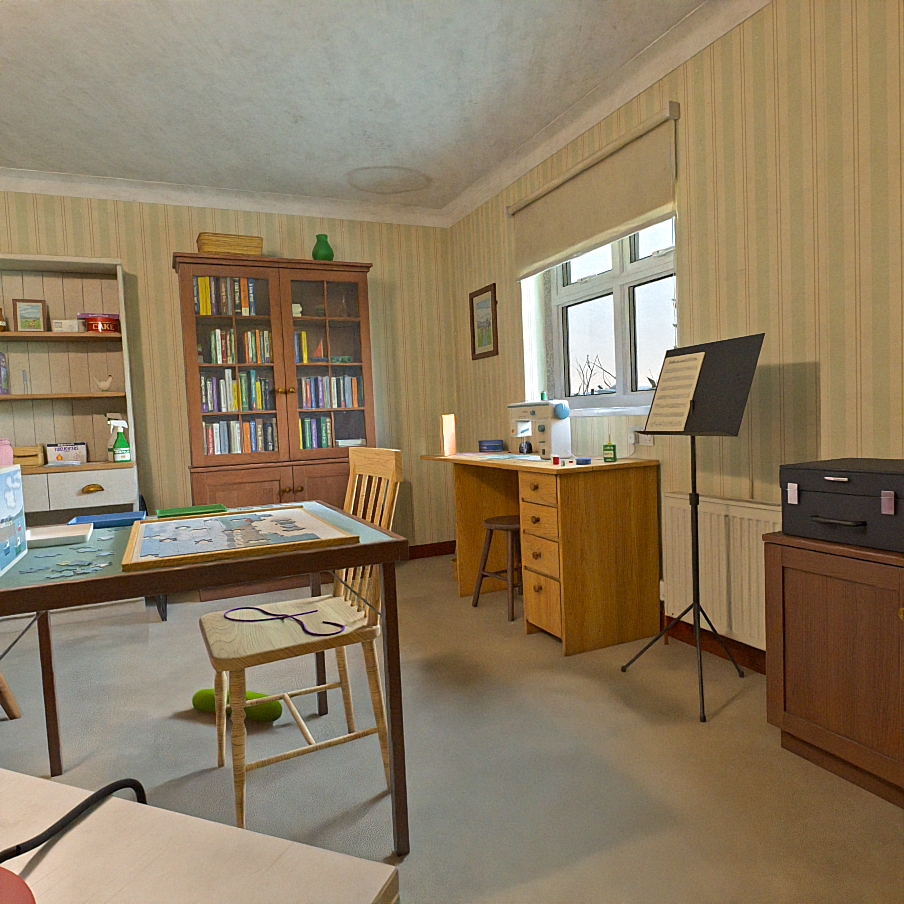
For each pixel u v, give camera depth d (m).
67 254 3.558
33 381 3.486
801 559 1.659
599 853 1.412
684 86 2.469
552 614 2.620
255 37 2.328
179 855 0.413
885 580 1.465
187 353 3.550
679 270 2.558
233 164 3.454
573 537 2.553
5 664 2.752
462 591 3.470
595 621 2.612
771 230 2.166
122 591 1.161
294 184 3.786
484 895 1.304
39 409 3.502
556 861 1.393
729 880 1.312
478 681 2.362
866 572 1.505
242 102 2.794
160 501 3.797
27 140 3.051
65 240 3.551
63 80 2.548
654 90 2.615
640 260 3.072
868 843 1.400
